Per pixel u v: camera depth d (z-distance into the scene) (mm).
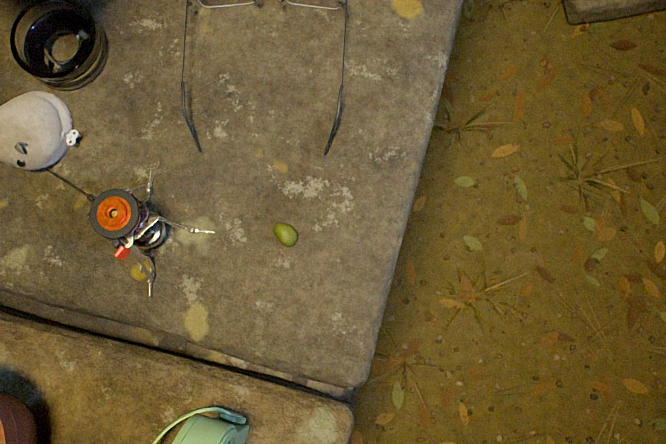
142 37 682
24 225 659
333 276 636
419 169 657
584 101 1381
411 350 1328
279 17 677
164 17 683
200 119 666
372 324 630
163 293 642
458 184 1369
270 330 631
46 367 638
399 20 669
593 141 1368
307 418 618
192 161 660
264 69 670
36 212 661
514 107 1386
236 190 653
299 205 647
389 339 1312
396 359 1327
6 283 655
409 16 669
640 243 1336
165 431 585
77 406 631
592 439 1283
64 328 667
